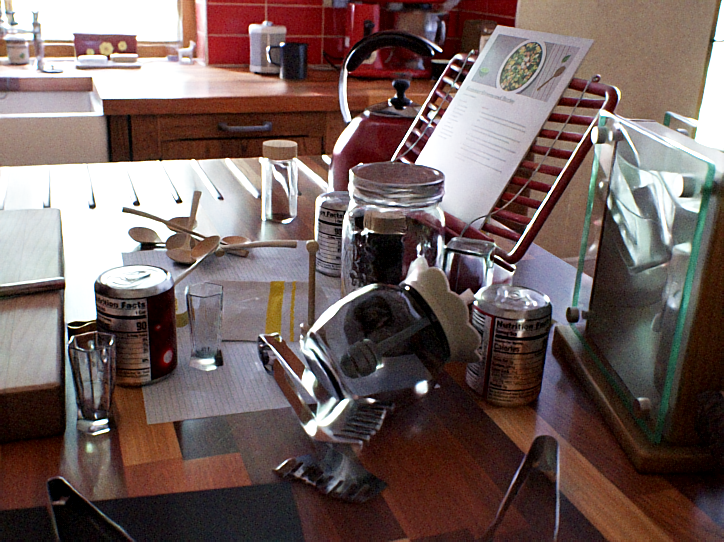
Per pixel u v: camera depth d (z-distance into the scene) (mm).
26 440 612
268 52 2499
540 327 667
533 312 661
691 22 3263
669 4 3198
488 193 859
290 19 2832
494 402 688
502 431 653
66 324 806
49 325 698
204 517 533
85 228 1089
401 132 1107
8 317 710
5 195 1211
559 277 989
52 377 613
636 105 3311
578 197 3372
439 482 584
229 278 940
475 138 920
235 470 587
